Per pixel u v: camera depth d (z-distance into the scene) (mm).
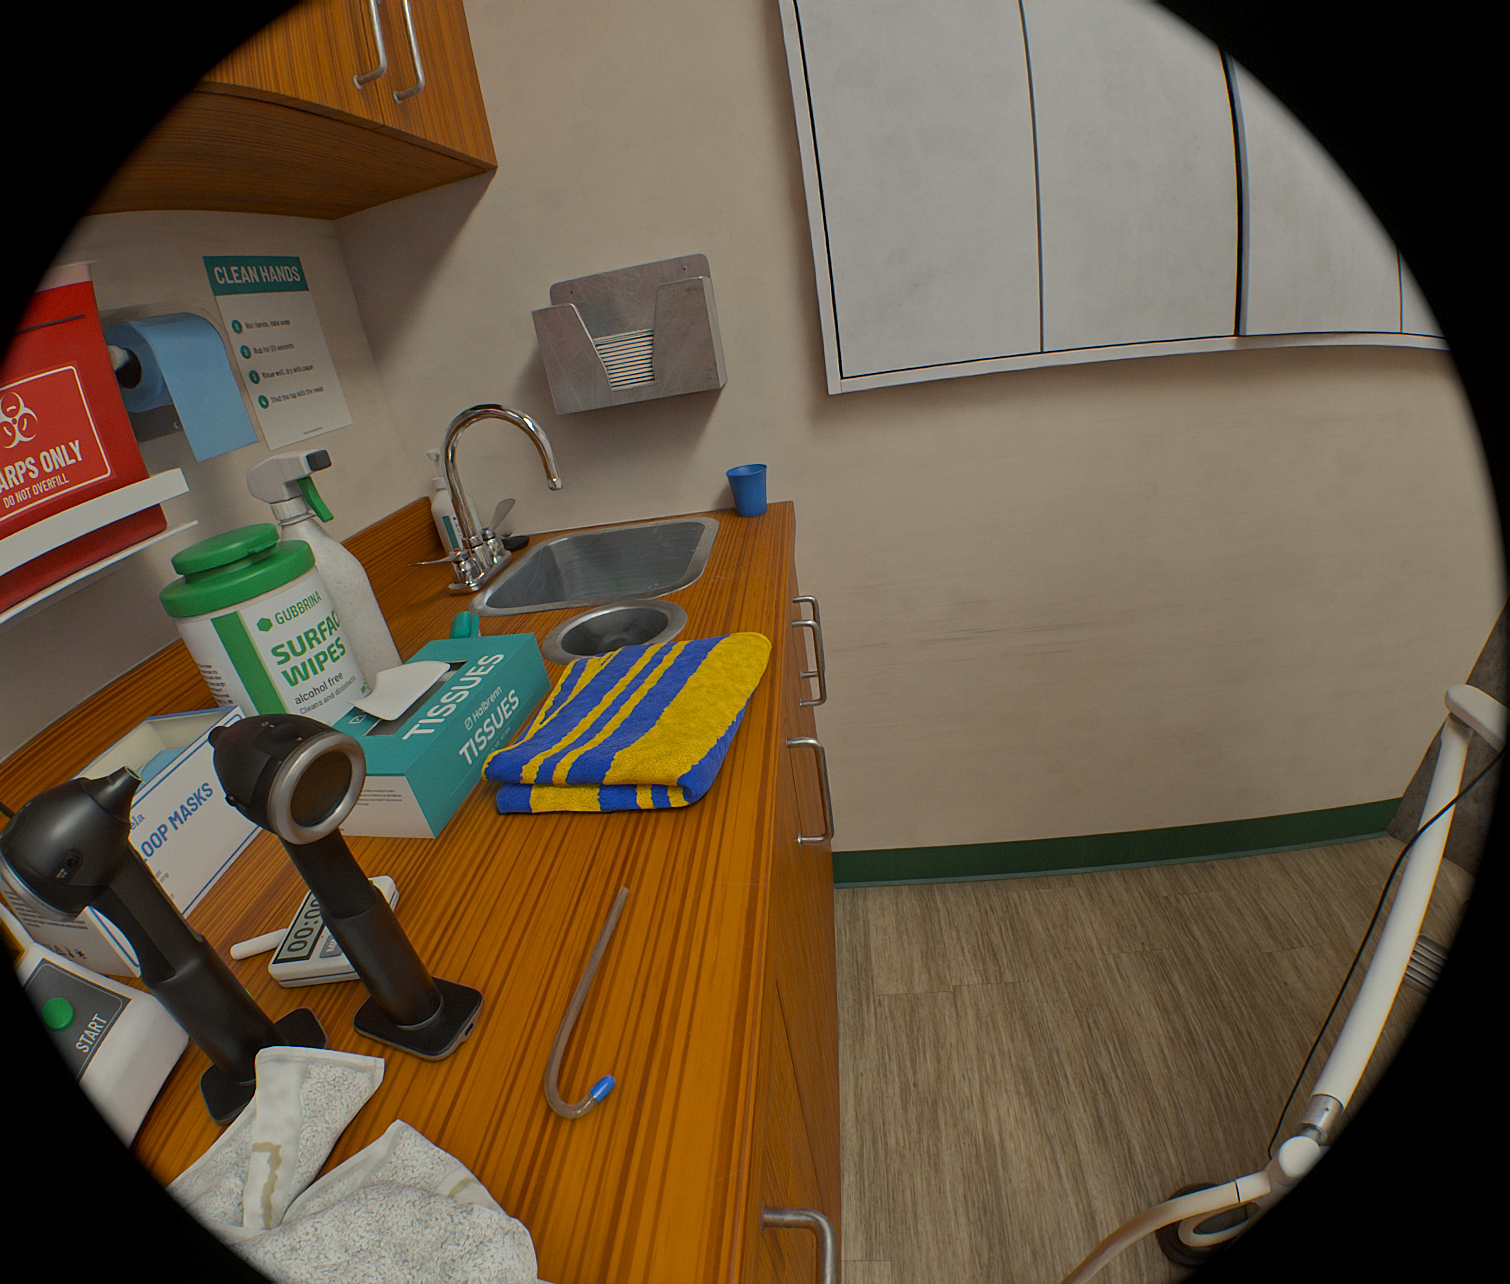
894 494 1117
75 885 227
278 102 510
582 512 1187
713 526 1063
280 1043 316
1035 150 829
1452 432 937
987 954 1313
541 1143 274
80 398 490
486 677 566
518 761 487
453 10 797
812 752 1137
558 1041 313
